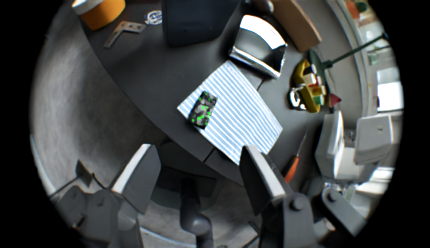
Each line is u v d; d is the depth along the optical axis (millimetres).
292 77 229
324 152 203
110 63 107
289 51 240
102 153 578
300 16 174
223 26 131
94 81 578
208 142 151
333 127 204
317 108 235
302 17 172
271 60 206
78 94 493
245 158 58
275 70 181
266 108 186
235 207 941
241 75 174
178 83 142
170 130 135
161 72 135
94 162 526
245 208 982
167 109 136
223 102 160
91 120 559
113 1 65
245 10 200
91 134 549
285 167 203
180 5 70
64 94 385
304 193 248
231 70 169
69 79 417
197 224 229
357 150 101
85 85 532
